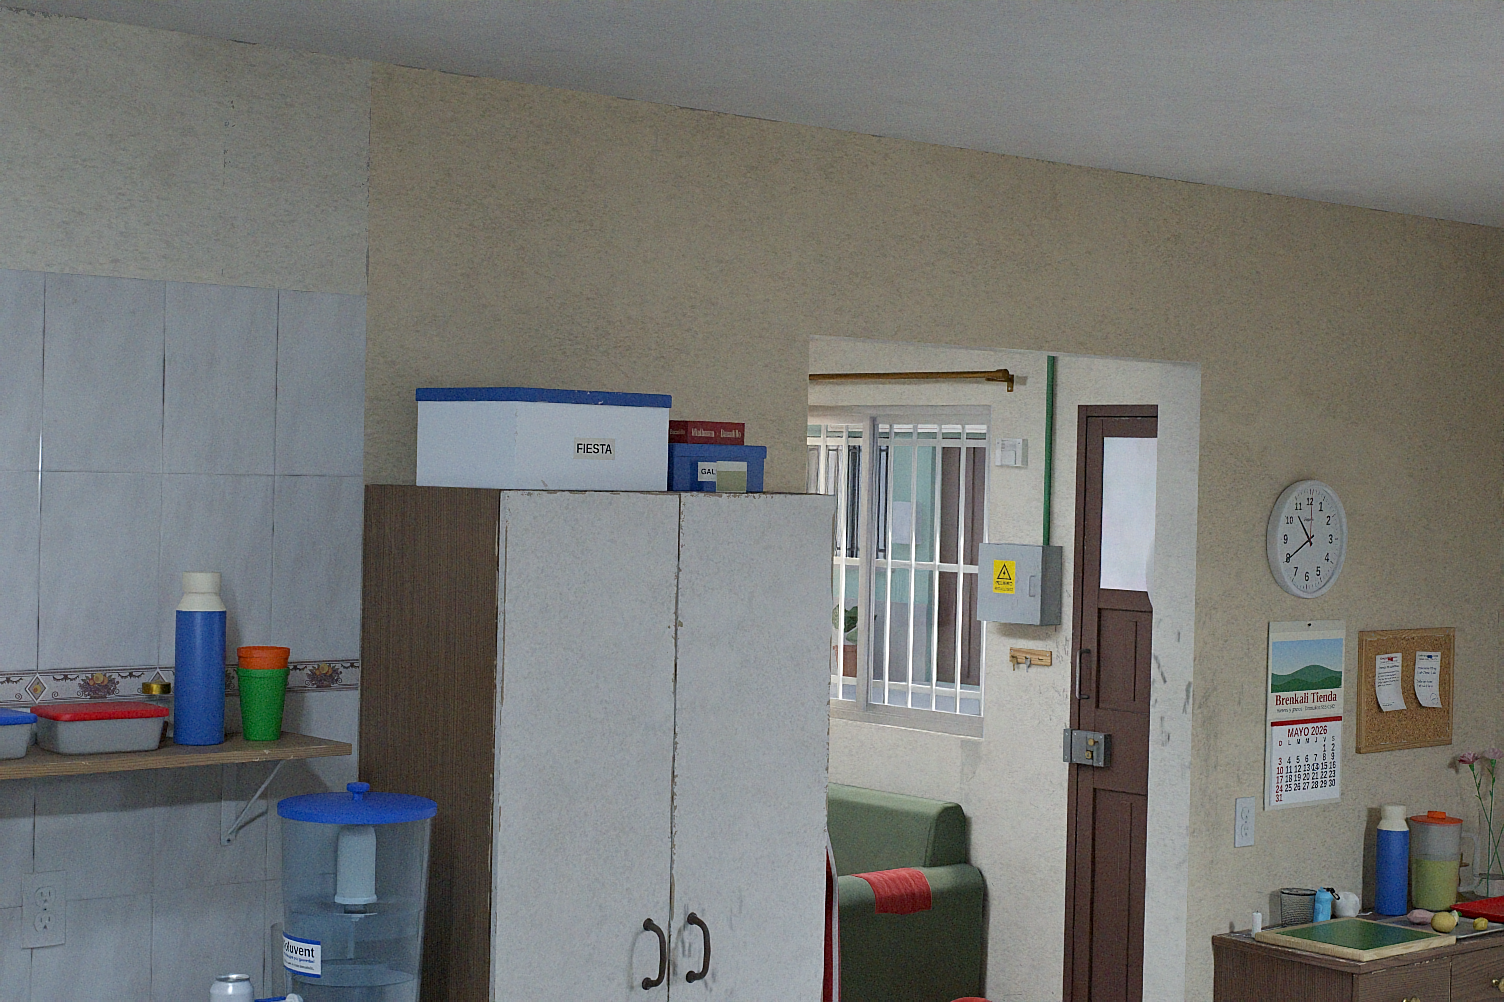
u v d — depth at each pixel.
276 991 4.003
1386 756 6.060
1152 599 5.672
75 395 3.743
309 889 4.039
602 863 3.931
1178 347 5.484
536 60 4.034
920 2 3.450
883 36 3.731
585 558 3.891
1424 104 4.279
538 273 4.313
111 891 3.805
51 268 3.712
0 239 3.657
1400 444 6.063
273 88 3.954
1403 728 6.084
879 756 8.081
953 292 5.004
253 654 3.814
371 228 4.083
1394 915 5.919
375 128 4.083
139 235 3.806
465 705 3.859
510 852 3.810
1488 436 6.322
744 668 4.120
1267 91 4.176
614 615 3.933
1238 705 5.663
